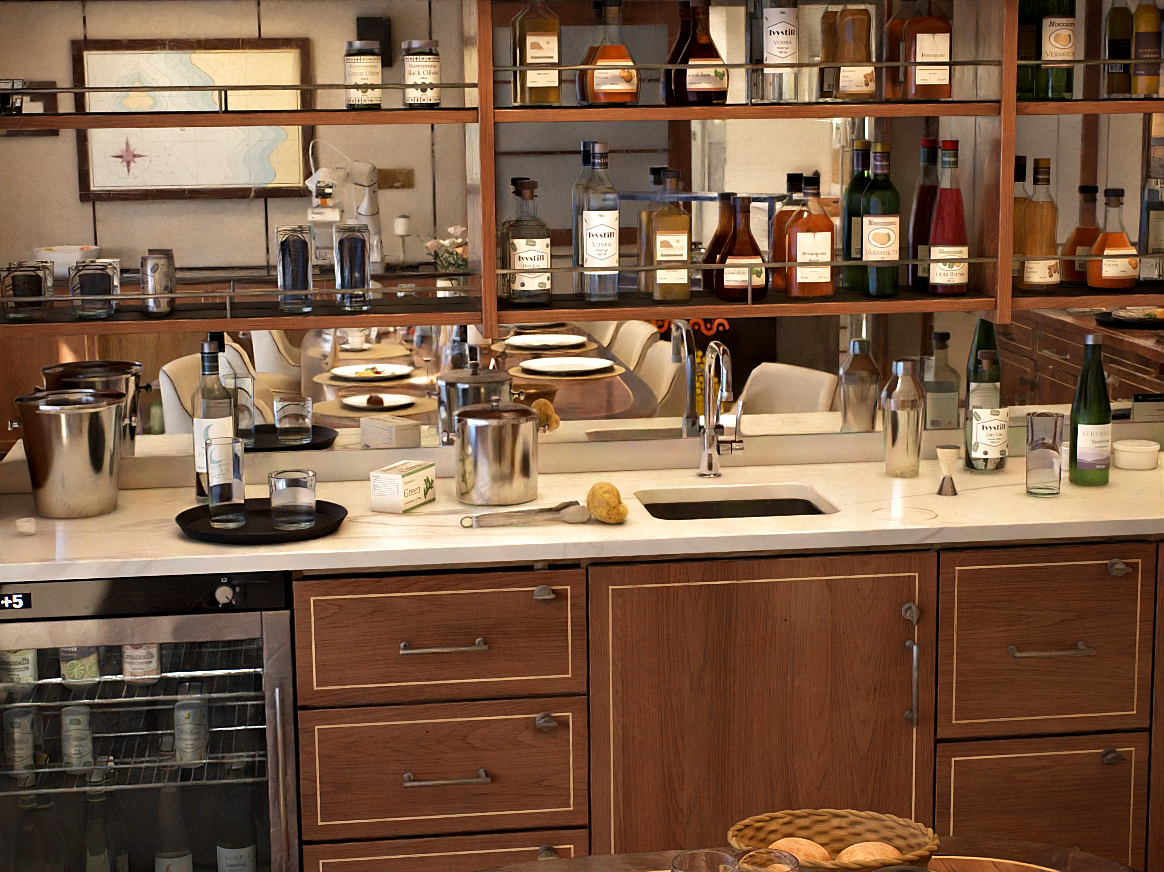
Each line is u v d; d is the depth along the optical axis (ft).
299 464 13.147
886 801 12.020
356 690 11.488
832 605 11.777
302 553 11.253
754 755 11.864
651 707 11.733
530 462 12.440
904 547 11.850
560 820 11.773
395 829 11.651
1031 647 11.981
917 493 12.614
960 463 13.560
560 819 11.772
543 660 11.603
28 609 11.183
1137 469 13.254
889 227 13.091
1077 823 12.204
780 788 11.919
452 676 11.548
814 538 11.627
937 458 13.708
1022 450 13.778
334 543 11.444
